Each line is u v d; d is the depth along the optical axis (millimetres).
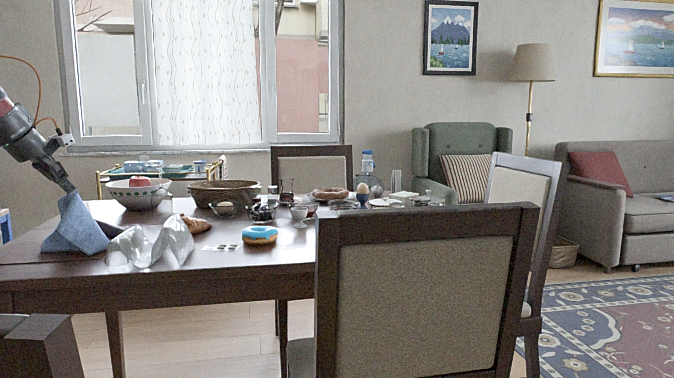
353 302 761
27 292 975
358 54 3353
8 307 963
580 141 3616
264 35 3239
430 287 783
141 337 2187
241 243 1168
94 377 1853
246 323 2335
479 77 3555
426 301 790
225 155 3296
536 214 775
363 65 3373
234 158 3311
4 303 961
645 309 2470
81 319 2373
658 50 3799
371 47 3362
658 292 2700
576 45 3663
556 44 3629
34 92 3000
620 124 3857
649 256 3013
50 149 1034
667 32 3787
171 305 1038
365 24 3327
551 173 1438
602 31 3675
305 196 1808
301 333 2230
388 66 3409
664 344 2096
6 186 3061
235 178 3336
